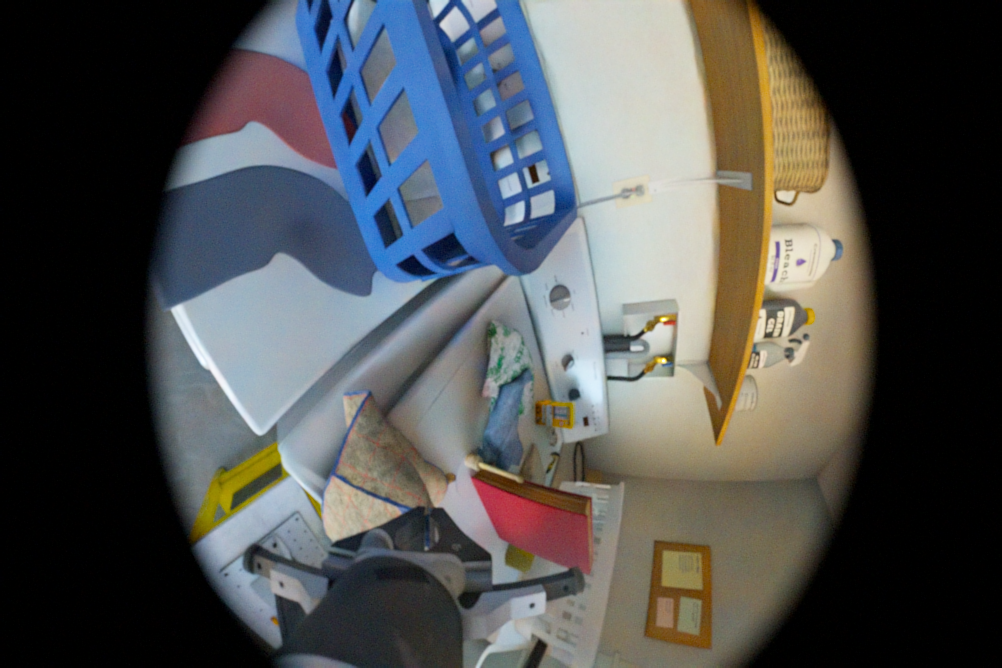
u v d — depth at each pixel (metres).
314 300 0.182
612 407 0.959
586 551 0.264
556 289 0.544
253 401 0.124
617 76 0.400
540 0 0.355
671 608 0.553
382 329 0.342
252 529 0.261
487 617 0.059
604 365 0.656
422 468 0.234
